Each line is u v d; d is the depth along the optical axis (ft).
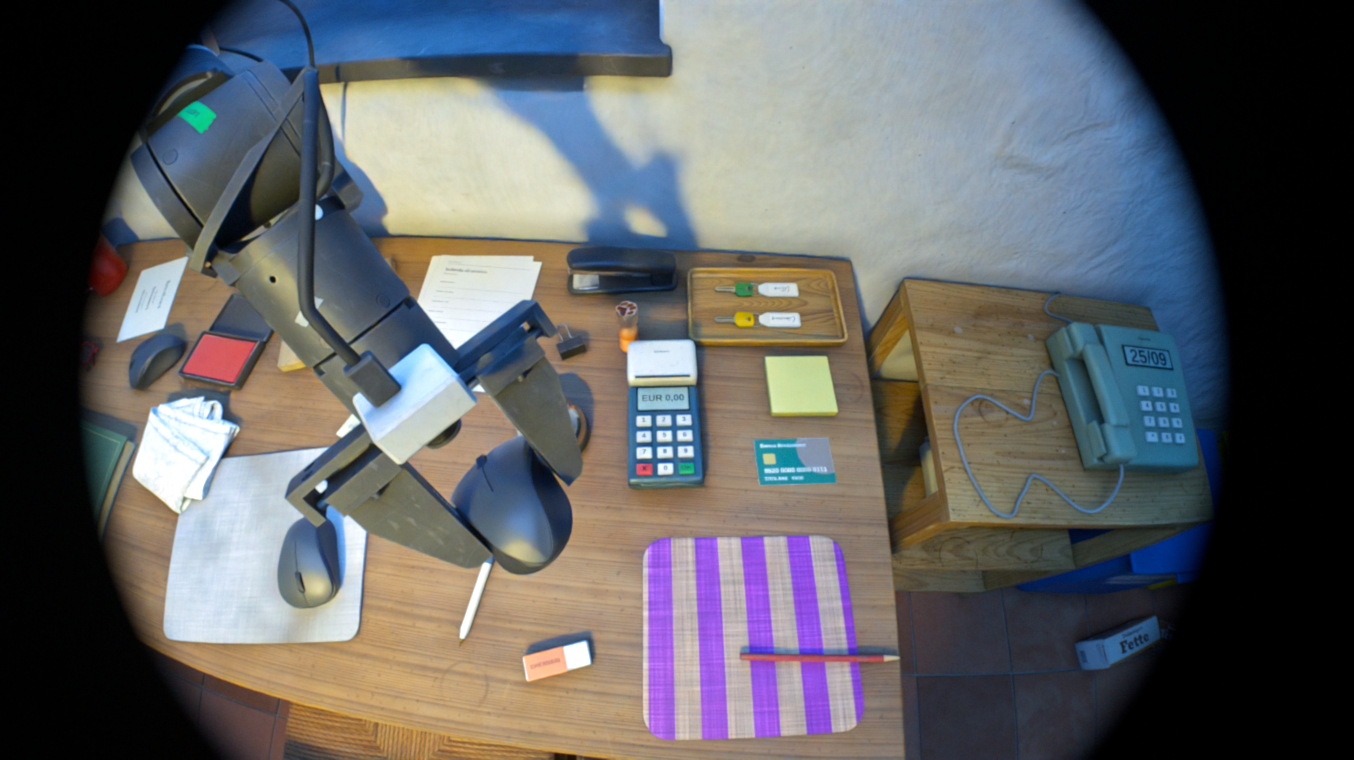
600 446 1.847
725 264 2.274
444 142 1.943
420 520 0.798
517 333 0.833
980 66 1.483
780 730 1.399
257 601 1.550
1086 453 1.860
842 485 1.770
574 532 1.696
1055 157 1.724
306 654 1.490
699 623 1.551
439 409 0.571
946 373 2.105
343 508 0.713
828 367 1.969
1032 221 2.009
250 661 1.467
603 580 1.621
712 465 1.810
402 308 0.710
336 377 0.678
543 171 2.051
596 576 1.627
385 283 0.693
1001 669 3.534
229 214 0.575
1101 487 1.842
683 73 1.640
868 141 1.794
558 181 2.091
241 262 0.588
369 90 1.741
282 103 0.565
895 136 1.761
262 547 1.641
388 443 0.546
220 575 1.586
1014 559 2.647
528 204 2.216
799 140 1.825
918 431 3.038
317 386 1.976
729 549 1.662
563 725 1.414
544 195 2.164
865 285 2.493
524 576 1.626
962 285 2.343
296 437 1.865
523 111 1.809
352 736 2.115
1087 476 1.867
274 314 0.627
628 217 2.240
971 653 3.605
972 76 1.518
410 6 1.791
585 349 2.033
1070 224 1.989
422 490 0.792
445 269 2.262
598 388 1.966
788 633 1.533
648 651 1.513
